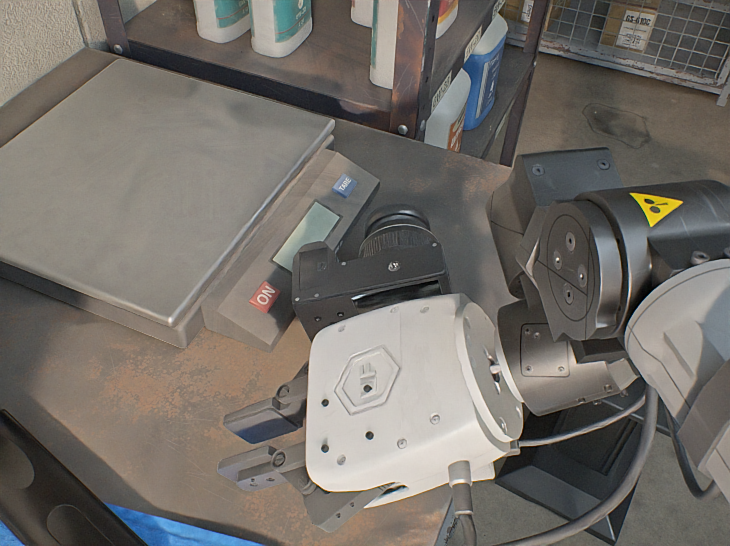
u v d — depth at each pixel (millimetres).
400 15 773
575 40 2600
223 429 566
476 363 351
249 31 992
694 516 1434
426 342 372
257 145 726
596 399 347
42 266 603
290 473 398
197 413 575
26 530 487
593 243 259
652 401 344
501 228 373
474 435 339
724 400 210
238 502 525
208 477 538
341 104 893
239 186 681
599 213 265
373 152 815
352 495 370
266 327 607
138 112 758
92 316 639
